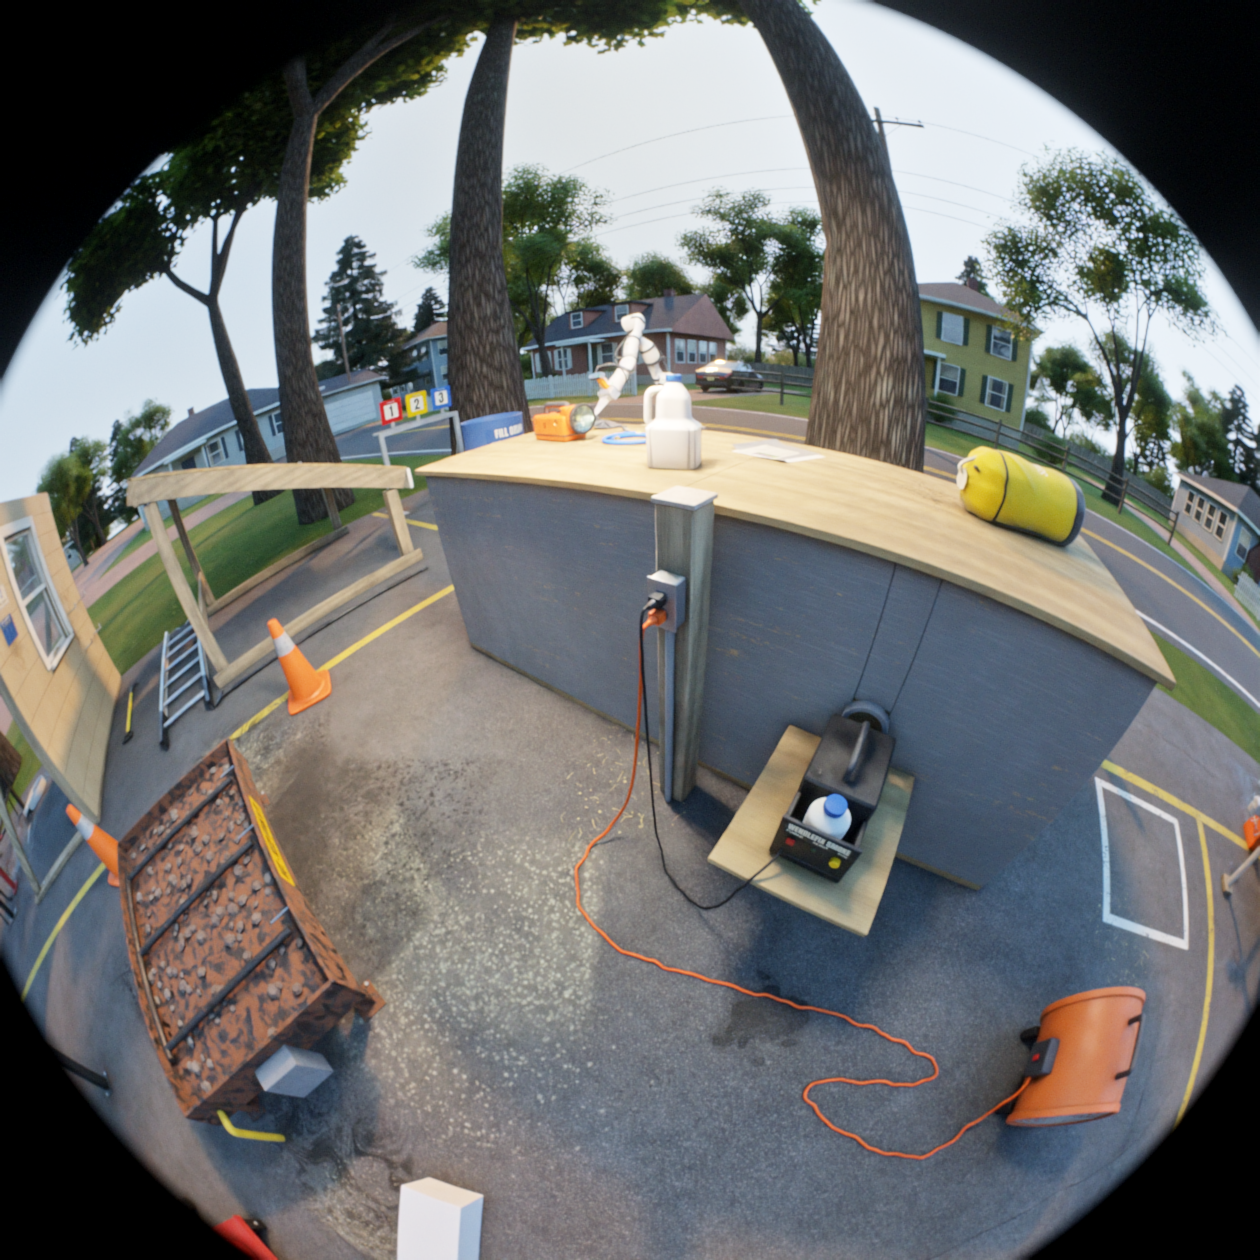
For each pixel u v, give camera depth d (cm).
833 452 142.5
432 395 387.8
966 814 90.5
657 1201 44.8
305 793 137.8
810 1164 48.4
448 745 159.5
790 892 77.5
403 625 230.8
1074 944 71.5
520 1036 80.9
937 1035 68.2
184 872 77.4
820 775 82.2
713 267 3150.6
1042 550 78.4
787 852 80.9
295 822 126.8
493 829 131.0
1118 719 52.2
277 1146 32.1
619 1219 40.2
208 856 83.6
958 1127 43.2
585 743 159.4
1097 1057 25.2
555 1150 56.3
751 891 112.3
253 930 71.1
